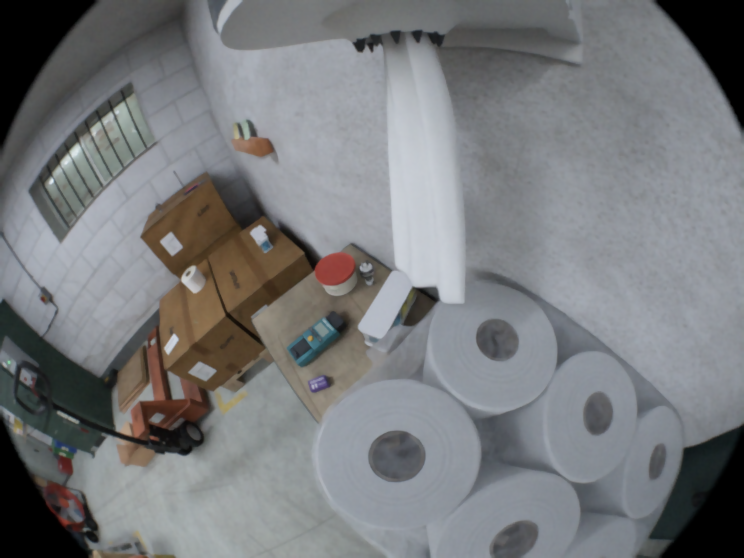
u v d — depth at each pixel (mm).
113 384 1175
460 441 200
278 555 507
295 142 560
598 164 129
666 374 120
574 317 254
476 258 360
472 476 171
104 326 1086
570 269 225
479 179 261
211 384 1002
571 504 106
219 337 918
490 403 220
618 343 197
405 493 172
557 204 196
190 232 1150
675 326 103
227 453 912
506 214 263
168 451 676
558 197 190
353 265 571
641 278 139
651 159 75
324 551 552
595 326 226
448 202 154
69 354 718
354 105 320
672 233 85
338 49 240
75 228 632
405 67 112
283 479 830
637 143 80
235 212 1758
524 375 230
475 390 233
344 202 586
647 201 100
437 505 157
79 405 580
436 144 128
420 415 227
